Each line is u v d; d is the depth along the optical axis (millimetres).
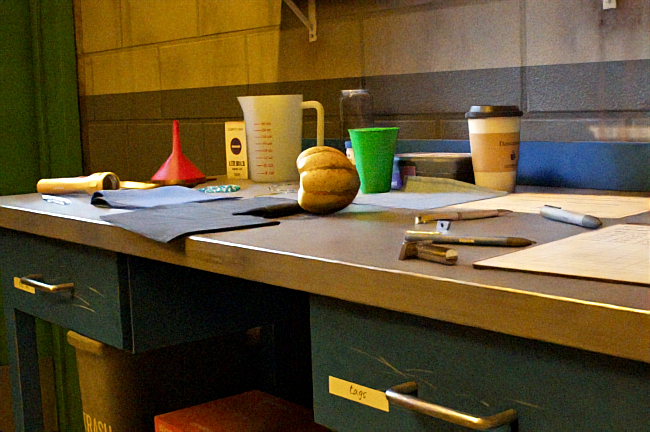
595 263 820
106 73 2750
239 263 1042
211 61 2315
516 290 744
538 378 773
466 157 1513
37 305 1585
